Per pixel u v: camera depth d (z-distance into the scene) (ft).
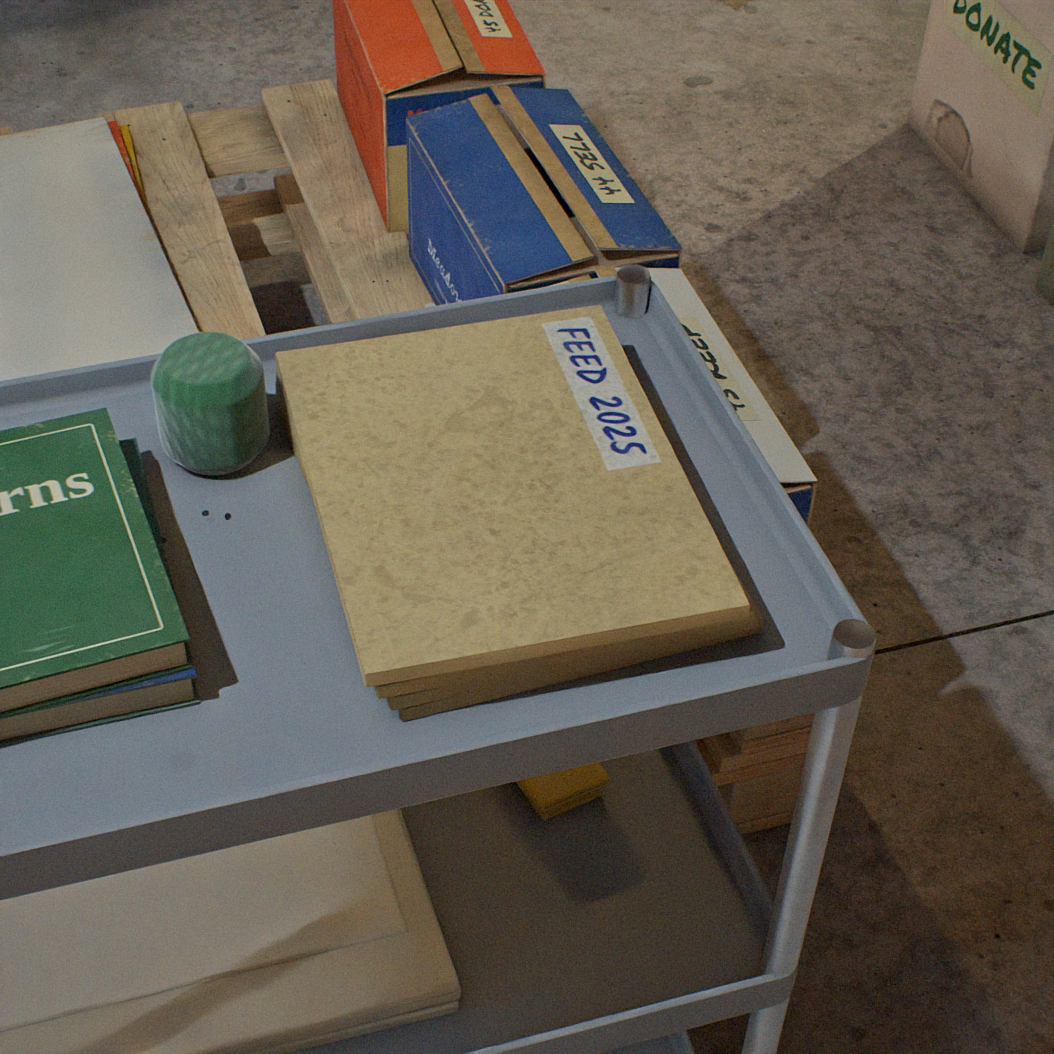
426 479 3.583
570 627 3.297
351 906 4.203
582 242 6.229
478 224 6.370
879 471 7.859
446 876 4.406
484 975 4.207
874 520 7.636
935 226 9.206
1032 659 7.073
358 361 3.850
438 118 6.857
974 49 9.081
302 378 3.808
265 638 3.488
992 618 7.231
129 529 3.465
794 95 10.122
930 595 7.321
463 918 4.319
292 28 10.632
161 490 3.789
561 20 10.721
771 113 9.982
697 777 4.597
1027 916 6.217
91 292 7.034
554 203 6.402
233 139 8.119
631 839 4.489
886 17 10.774
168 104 8.192
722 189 9.437
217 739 3.307
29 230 7.333
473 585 3.373
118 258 7.198
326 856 4.304
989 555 7.489
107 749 3.288
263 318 8.616
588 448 3.653
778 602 3.566
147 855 3.145
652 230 6.329
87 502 3.519
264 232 8.427
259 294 8.753
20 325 6.881
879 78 10.262
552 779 4.523
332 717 3.346
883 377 8.326
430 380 3.806
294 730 3.323
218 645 3.474
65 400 3.989
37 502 3.518
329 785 3.157
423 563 3.413
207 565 3.630
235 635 3.493
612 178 6.557
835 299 8.754
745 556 3.658
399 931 4.155
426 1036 4.092
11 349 6.775
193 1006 4.012
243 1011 4.004
